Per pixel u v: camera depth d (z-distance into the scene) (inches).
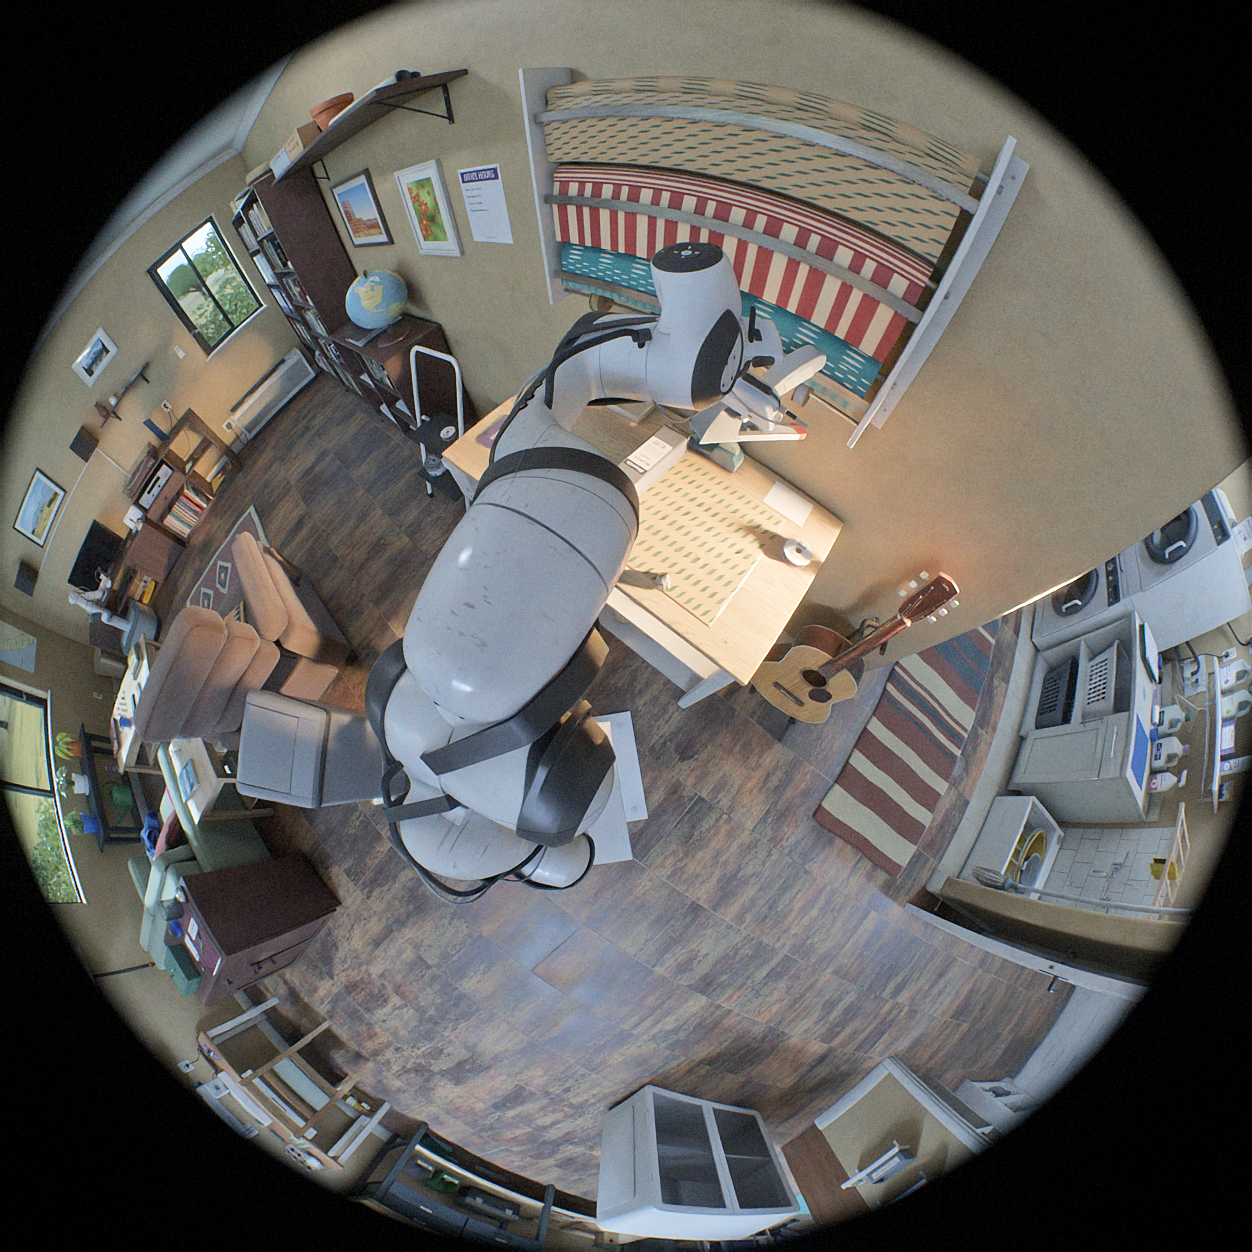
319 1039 32.72
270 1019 31.05
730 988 46.19
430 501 78.95
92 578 43.07
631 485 9.51
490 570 7.39
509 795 8.81
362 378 71.41
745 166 11.62
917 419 21.93
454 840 9.77
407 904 51.29
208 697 33.33
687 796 59.42
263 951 27.41
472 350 56.42
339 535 76.92
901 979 42.12
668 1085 36.75
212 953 17.24
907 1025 36.06
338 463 85.07
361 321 44.15
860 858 53.79
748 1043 40.50
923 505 27.22
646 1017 44.34
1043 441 14.10
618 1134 24.54
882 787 57.94
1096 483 11.71
